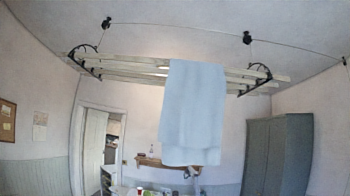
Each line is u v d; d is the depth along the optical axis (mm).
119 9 746
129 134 1901
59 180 1120
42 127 1068
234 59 1282
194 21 853
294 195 928
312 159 1083
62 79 1571
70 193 1259
